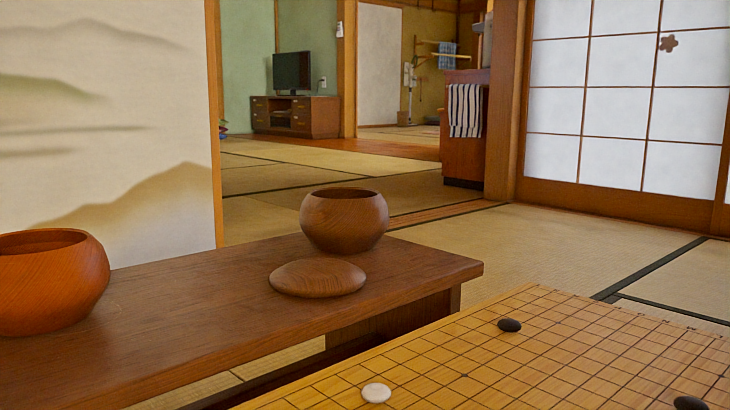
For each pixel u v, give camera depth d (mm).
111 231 1412
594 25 2318
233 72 6727
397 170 3731
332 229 765
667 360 449
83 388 432
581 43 2370
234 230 2070
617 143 2314
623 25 2232
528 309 555
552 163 2545
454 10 9337
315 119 6098
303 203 805
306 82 6368
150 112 1434
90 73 1320
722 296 1422
